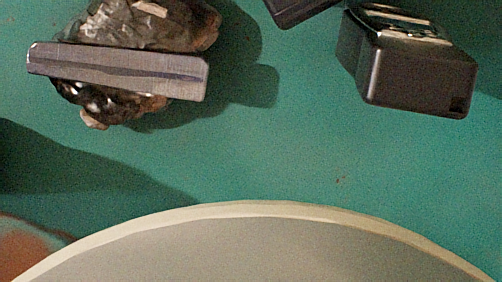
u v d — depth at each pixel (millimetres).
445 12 604
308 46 608
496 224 631
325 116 616
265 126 617
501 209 629
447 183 625
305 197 627
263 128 618
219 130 618
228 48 608
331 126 618
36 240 631
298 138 619
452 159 622
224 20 604
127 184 624
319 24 605
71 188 625
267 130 618
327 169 623
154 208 627
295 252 108
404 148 621
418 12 604
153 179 624
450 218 630
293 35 606
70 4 602
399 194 627
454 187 626
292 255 107
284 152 621
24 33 605
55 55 568
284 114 616
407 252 115
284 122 617
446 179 625
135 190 625
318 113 616
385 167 623
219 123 617
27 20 603
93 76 570
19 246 631
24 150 620
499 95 614
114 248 115
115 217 629
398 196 627
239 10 603
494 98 615
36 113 615
